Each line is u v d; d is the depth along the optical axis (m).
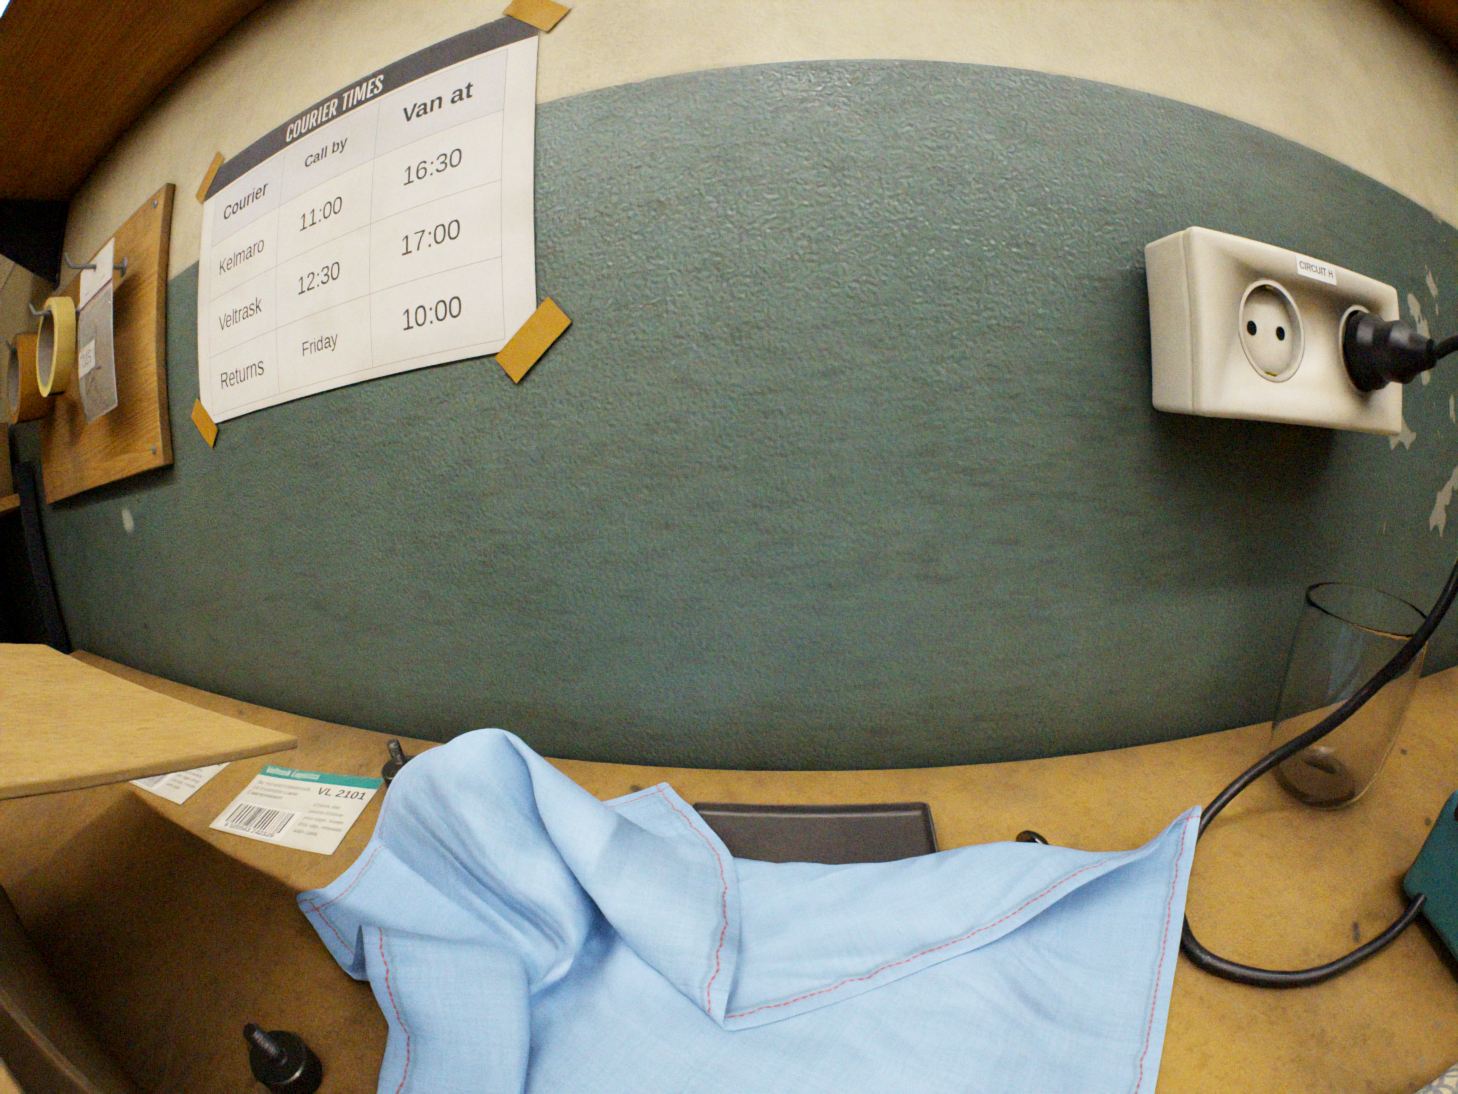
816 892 0.187
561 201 0.237
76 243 0.276
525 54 0.215
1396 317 0.143
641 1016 0.136
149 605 0.357
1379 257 0.173
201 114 0.233
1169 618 0.251
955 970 0.144
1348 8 0.109
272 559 0.312
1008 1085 0.102
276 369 0.276
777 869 0.205
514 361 0.258
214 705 0.338
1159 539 0.242
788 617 0.275
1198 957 0.127
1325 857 0.143
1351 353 0.151
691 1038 0.129
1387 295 0.141
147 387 0.283
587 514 0.275
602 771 0.297
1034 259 0.219
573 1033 0.132
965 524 0.254
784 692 0.285
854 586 0.267
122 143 0.242
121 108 0.202
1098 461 0.238
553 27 0.211
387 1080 0.103
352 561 0.301
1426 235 0.154
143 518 0.331
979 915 0.163
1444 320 0.166
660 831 0.237
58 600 0.414
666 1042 0.127
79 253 0.278
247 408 0.285
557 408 0.263
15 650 0.124
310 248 0.254
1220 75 0.169
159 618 0.357
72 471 0.328
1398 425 0.156
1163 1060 0.097
